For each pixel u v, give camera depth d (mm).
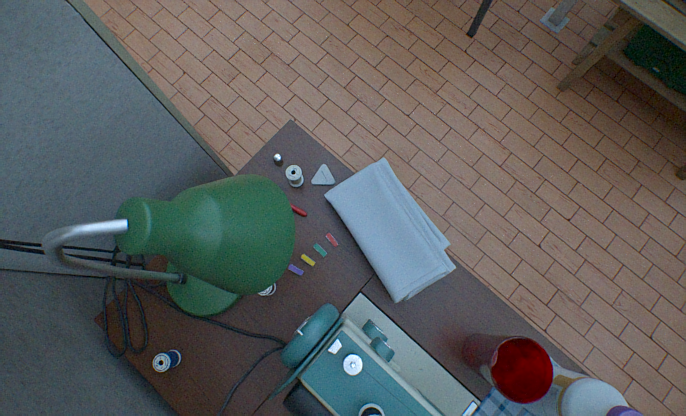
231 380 623
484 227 1444
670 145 1506
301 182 692
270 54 1618
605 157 1500
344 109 1556
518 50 1608
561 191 1471
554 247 1423
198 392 620
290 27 1645
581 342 1348
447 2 1663
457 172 1492
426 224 631
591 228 1437
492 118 1540
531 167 1493
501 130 1529
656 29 1113
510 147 1512
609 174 1483
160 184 814
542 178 1482
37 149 519
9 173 510
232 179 379
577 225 1440
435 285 653
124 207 290
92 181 646
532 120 1536
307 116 1552
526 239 1431
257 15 1661
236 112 1560
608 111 1541
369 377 400
